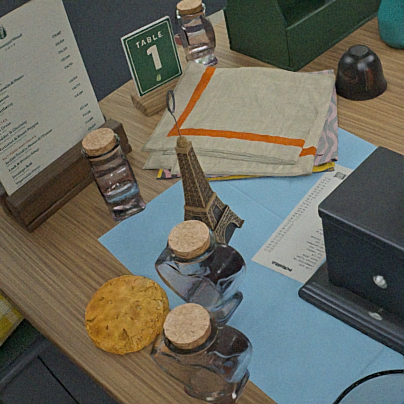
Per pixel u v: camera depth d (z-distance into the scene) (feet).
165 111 2.489
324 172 2.203
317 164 2.202
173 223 2.050
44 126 2.035
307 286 1.764
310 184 2.160
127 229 2.037
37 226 2.053
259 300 1.807
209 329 1.397
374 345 1.680
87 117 2.195
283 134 2.303
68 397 3.363
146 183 2.207
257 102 2.467
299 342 1.696
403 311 1.634
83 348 1.693
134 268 1.910
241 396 1.579
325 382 1.602
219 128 2.354
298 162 2.203
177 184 2.191
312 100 2.456
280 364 1.646
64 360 3.237
